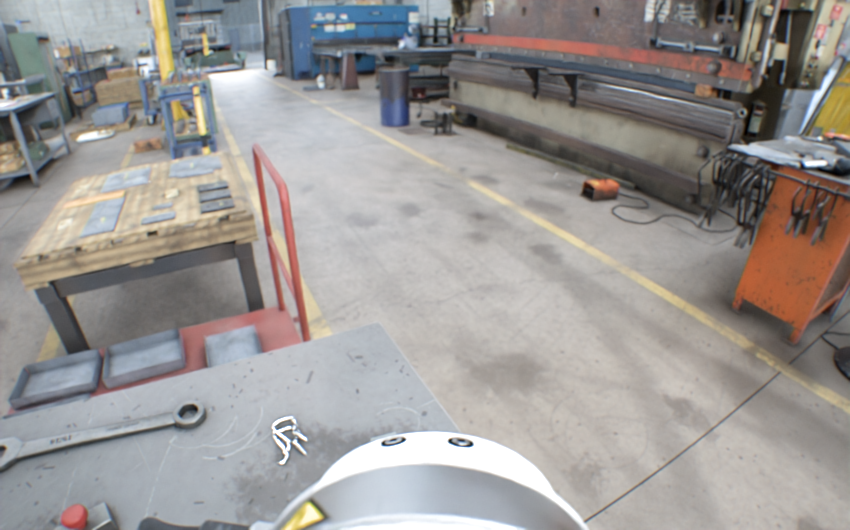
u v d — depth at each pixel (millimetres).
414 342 2026
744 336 1994
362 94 8982
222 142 5515
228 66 17472
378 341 638
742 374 1757
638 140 3768
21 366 1759
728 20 2780
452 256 2753
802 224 1686
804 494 1222
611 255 2766
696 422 1544
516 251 2812
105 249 1624
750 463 1351
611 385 1755
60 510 371
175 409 494
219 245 1876
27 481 396
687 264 2659
